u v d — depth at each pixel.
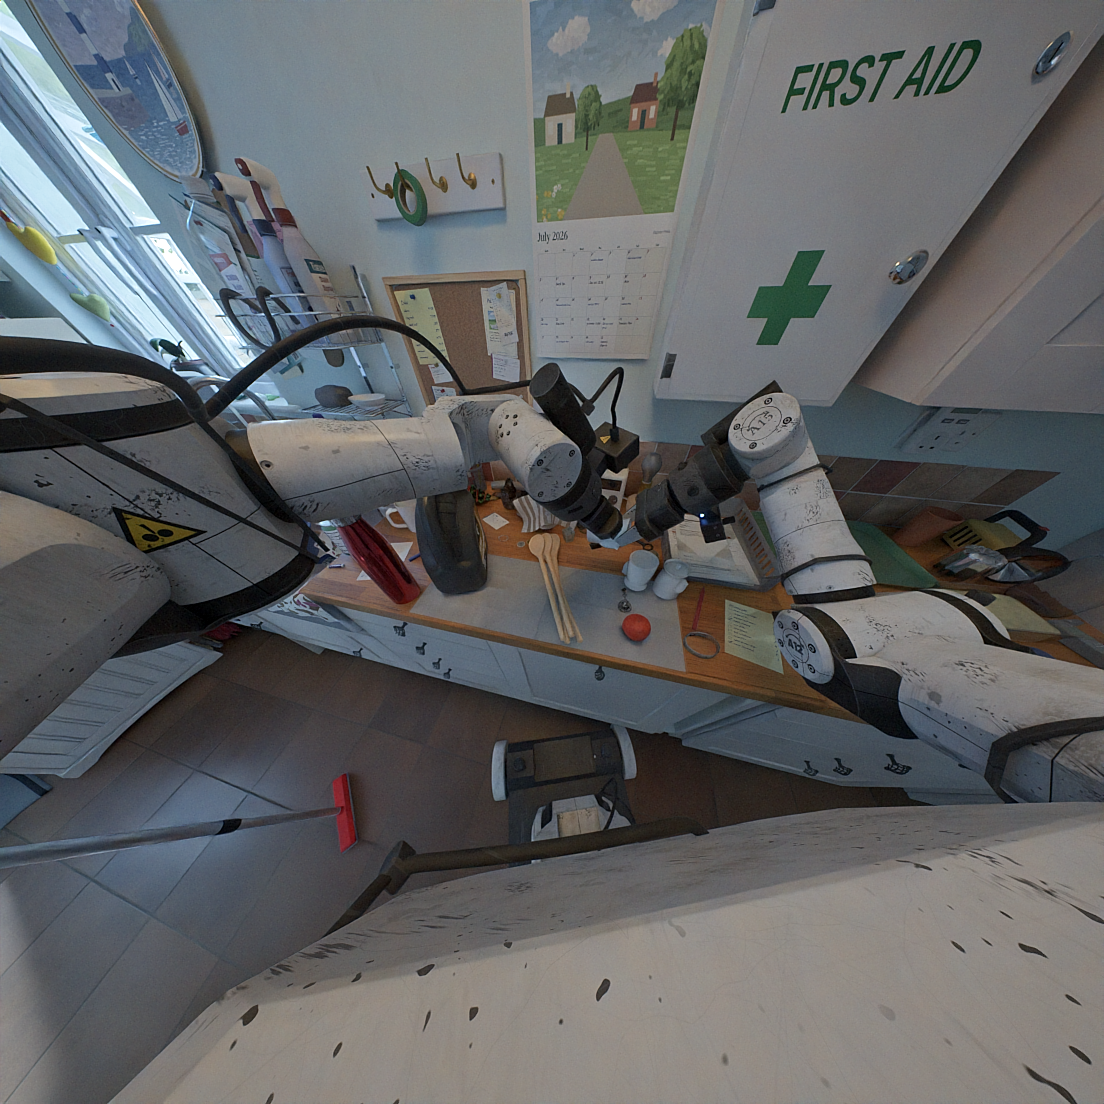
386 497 0.198
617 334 0.589
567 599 0.587
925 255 0.338
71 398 0.092
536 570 0.652
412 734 1.173
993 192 0.350
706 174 0.388
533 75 0.391
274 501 0.160
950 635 0.200
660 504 0.398
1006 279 0.324
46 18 0.437
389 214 0.524
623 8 0.343
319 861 0.901
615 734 1.035
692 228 0.434
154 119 0.503
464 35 0.381
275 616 0.987
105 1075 0.643
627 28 0.352
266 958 0.763
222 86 0.462
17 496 0.091
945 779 0.621
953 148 0.298
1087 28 0.244
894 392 0.438
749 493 0.790
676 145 0.406
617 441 0.320
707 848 0.079
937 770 0.589
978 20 0.252
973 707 0.148
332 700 1.279
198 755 1.121
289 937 0.789
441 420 0.201
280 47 0.421
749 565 0.649
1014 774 0.134
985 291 0.342
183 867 0.892
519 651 0.630
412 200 0.504
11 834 0.950
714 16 0.334
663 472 0.804
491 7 0.363
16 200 0.744
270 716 1.229
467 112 0.428
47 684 0.087
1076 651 0.481
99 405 0.097
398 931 0.051
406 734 1.173
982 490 0.646
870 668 0.199
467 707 1.252
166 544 0.122
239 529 0.143
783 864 0.050
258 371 0.120
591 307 0.566
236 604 0.153
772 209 0.354
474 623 0.545
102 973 0.746
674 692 0.615
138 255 0.770
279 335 0.576
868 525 0.746
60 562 0.093
